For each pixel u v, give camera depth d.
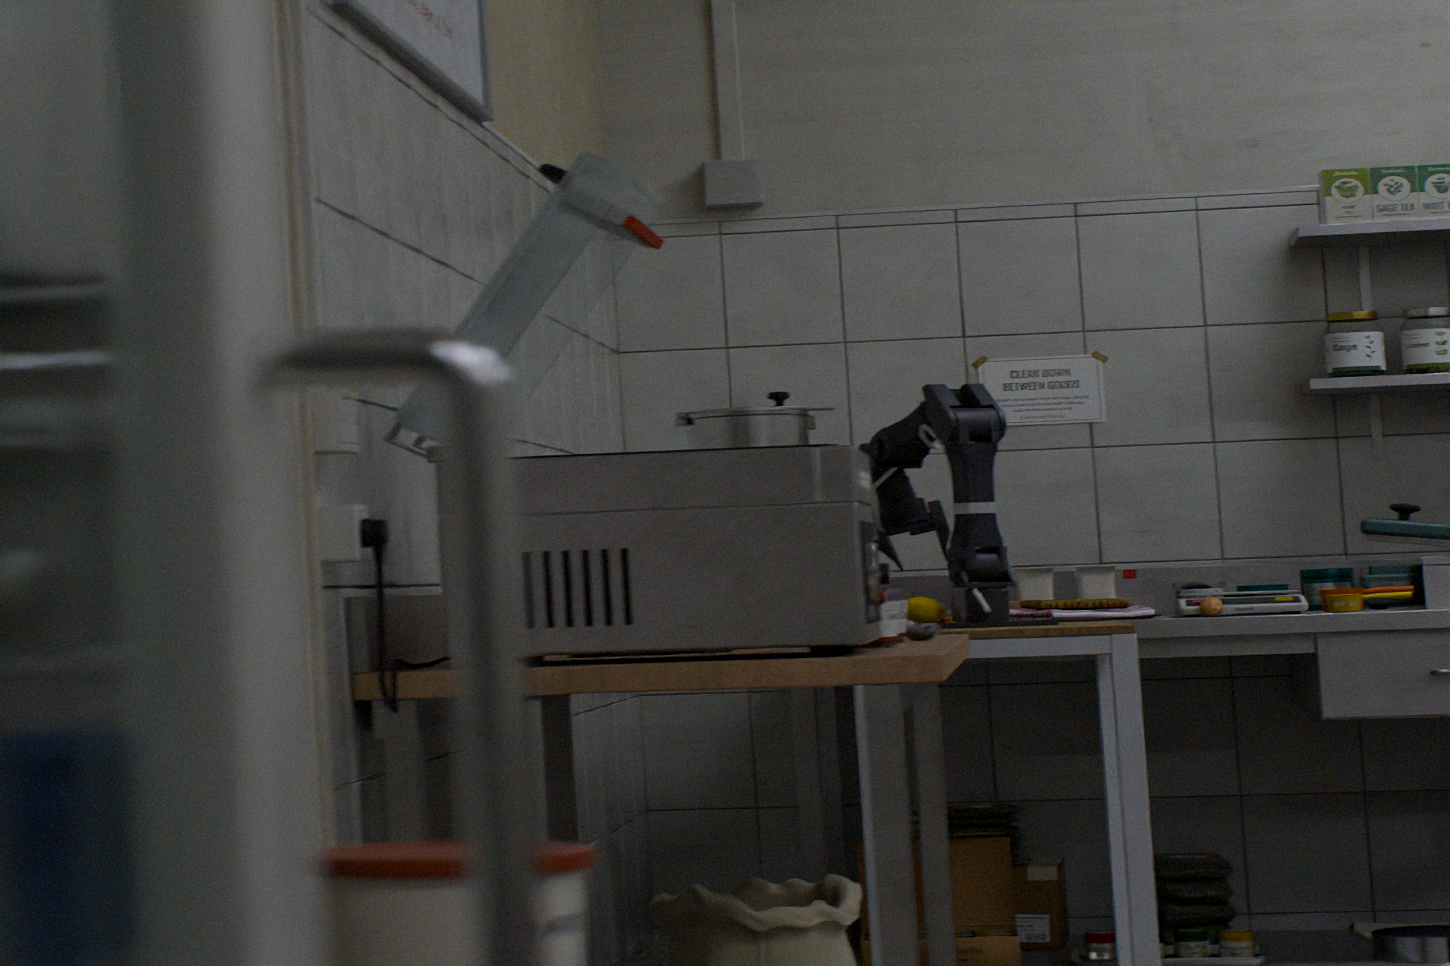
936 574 6.180
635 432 6.279
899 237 6.231
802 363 6.242
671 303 6.285
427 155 4.408
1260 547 6.099
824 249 6.250
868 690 3.611
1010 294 6.194
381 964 1.290
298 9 3.599
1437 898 6.014
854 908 4.393
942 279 6.214
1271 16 6.159
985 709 6.151
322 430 3.535
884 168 6.243
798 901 4.526
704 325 6.273
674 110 6.308
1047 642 5.023
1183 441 6.131
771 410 4.473
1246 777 6.076
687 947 4.383
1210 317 6.139
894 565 6.193
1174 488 6.128
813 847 5.581
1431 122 6.105
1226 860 6.071
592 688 3.650
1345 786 6.050
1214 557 6.110
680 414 4.538
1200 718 6.095
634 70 6.324
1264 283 6.129
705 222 6.286
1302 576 5.842
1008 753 6.140
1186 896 5.824
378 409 3.959
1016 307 6.191
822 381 6.234
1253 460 6.111
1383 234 5.928
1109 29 6.200
